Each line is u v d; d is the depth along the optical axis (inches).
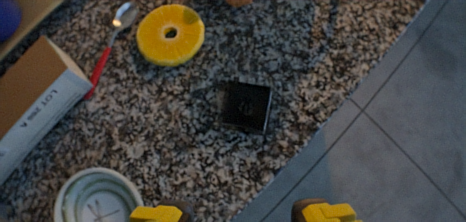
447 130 45.67
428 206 42.35
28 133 10.28
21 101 9.50
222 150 11.43
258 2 13.18
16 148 10.21
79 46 12.63
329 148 44.98
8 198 10.79
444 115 46.38
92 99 11.96
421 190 43.07
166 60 11.99
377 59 12.48
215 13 13.01
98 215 10.41
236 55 12.47
